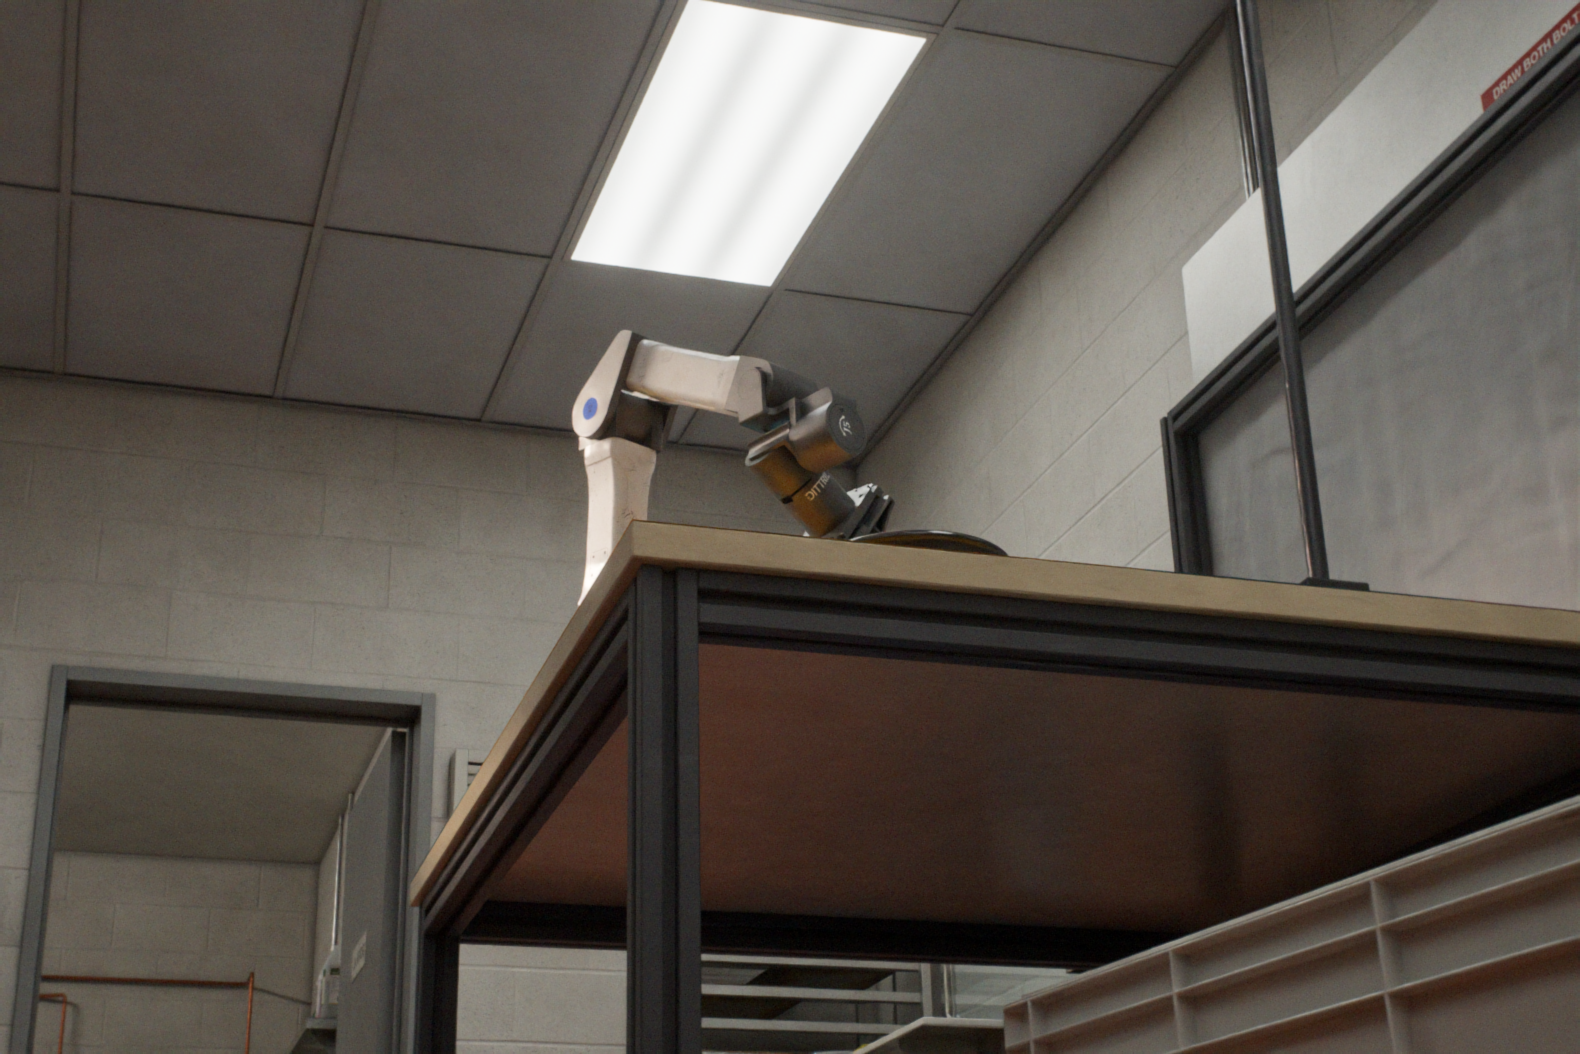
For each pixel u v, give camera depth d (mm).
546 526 6581
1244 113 4686
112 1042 9266
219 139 5200
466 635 6375
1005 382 5863
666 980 1578
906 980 6127
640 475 2390
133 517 6206
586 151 5282
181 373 6298
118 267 5739
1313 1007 1212
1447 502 2628
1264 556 3043
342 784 8673
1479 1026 1096
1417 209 2678
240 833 9303
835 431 2140
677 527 1694
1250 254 4094
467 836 2378
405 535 6434
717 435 6759
